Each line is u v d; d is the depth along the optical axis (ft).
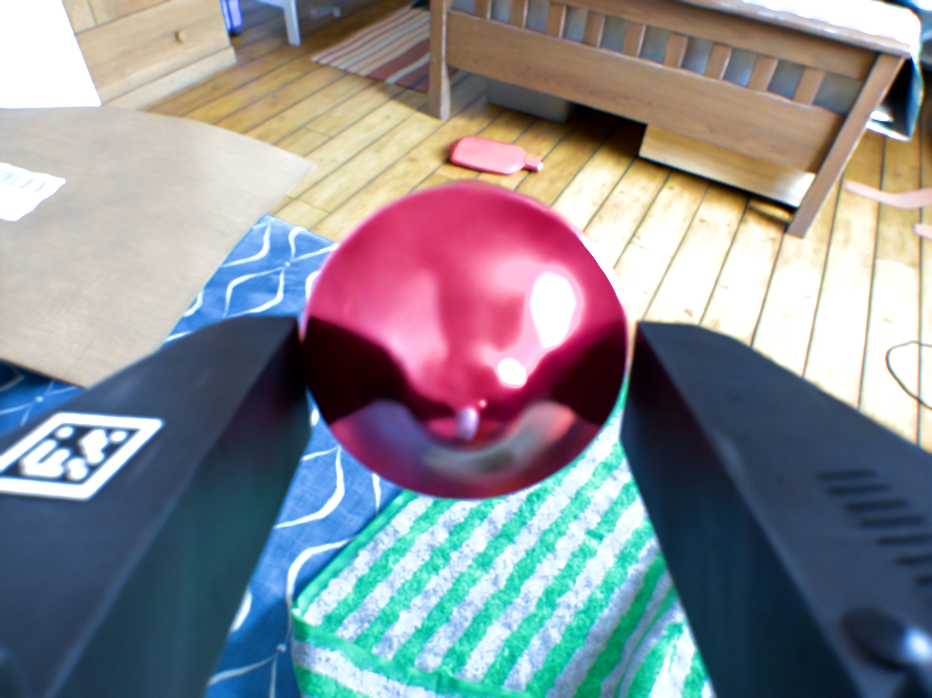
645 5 5.715
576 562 1.169
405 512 1.224
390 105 7.905
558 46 6.388
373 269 0.325
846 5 5.337
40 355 1.011
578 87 6.575
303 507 1.233
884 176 7.459
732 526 0.213
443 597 1.113
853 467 0.221
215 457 0.229
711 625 0.228
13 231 1.244
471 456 0.289
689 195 6.845
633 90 6.303
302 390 0.351
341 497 1.253
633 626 1.088
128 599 0.169
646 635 1.021
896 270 6.136
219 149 1.474
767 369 0.291
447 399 0.267
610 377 0.352
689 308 5.534
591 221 6.374
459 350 0.272
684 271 5.898
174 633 0.196
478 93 8.294
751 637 0.196
